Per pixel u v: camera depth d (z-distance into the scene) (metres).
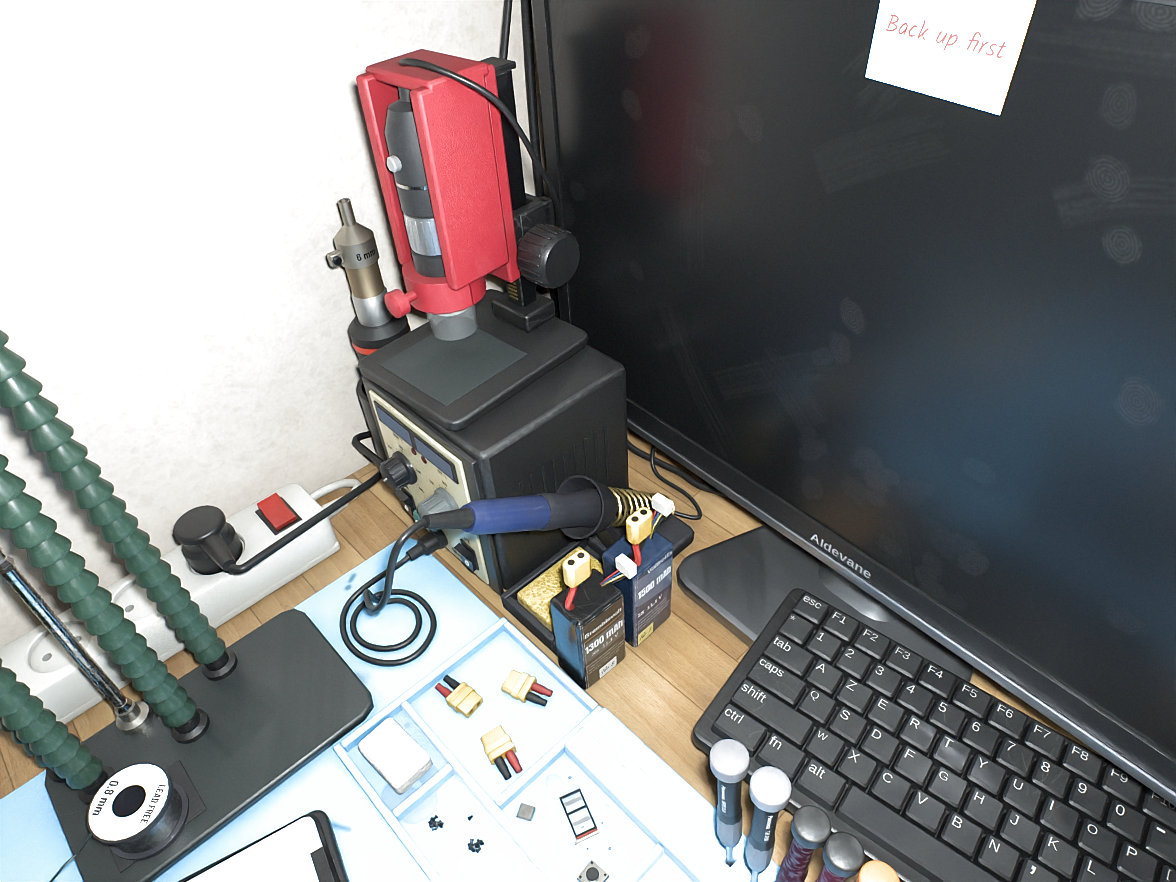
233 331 0.519
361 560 0.573
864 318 0.356
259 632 0.513
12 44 0.368
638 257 0.465
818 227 0.352
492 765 0.446
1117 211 0.253
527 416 0.474
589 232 0.491
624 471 0.567
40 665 0.475
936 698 0.436
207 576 0.517
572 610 0.442
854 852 0.291
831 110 0.318
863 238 0.336
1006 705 0.426
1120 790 0.391
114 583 0.517
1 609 0.493
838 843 0.294
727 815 0.347
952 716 0.422
